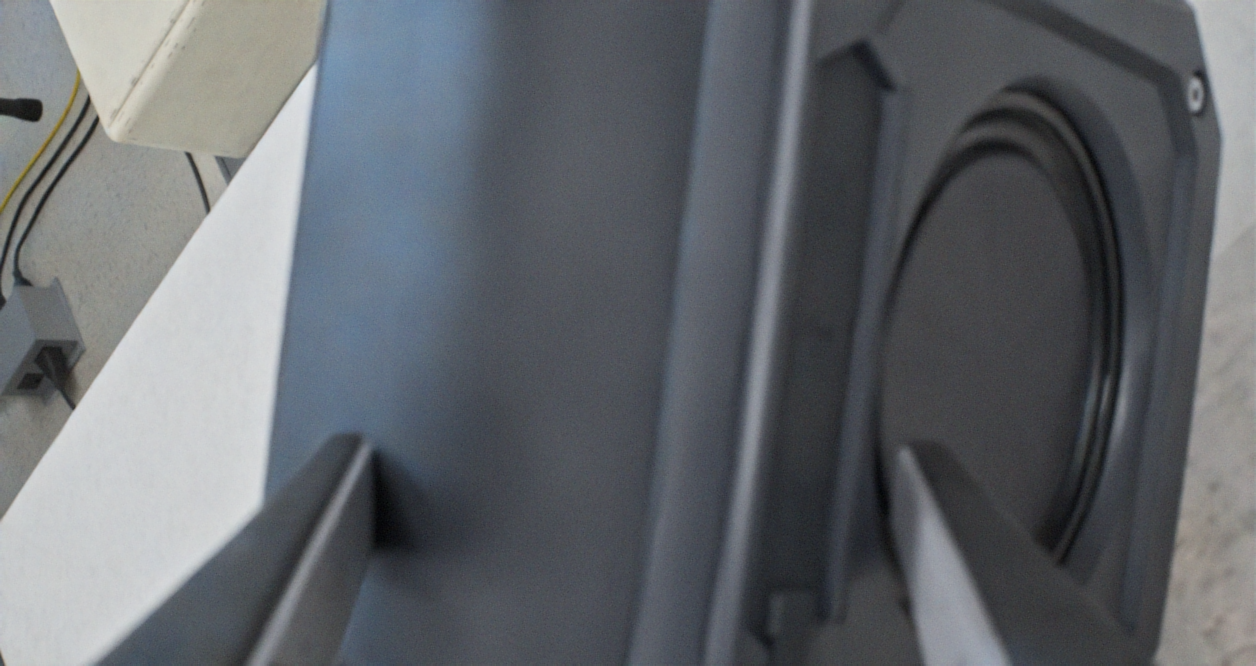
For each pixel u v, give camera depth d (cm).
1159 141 17.3
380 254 14.4
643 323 12.1
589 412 12.4
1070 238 16.8
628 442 12.1
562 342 12.7
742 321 11.9
